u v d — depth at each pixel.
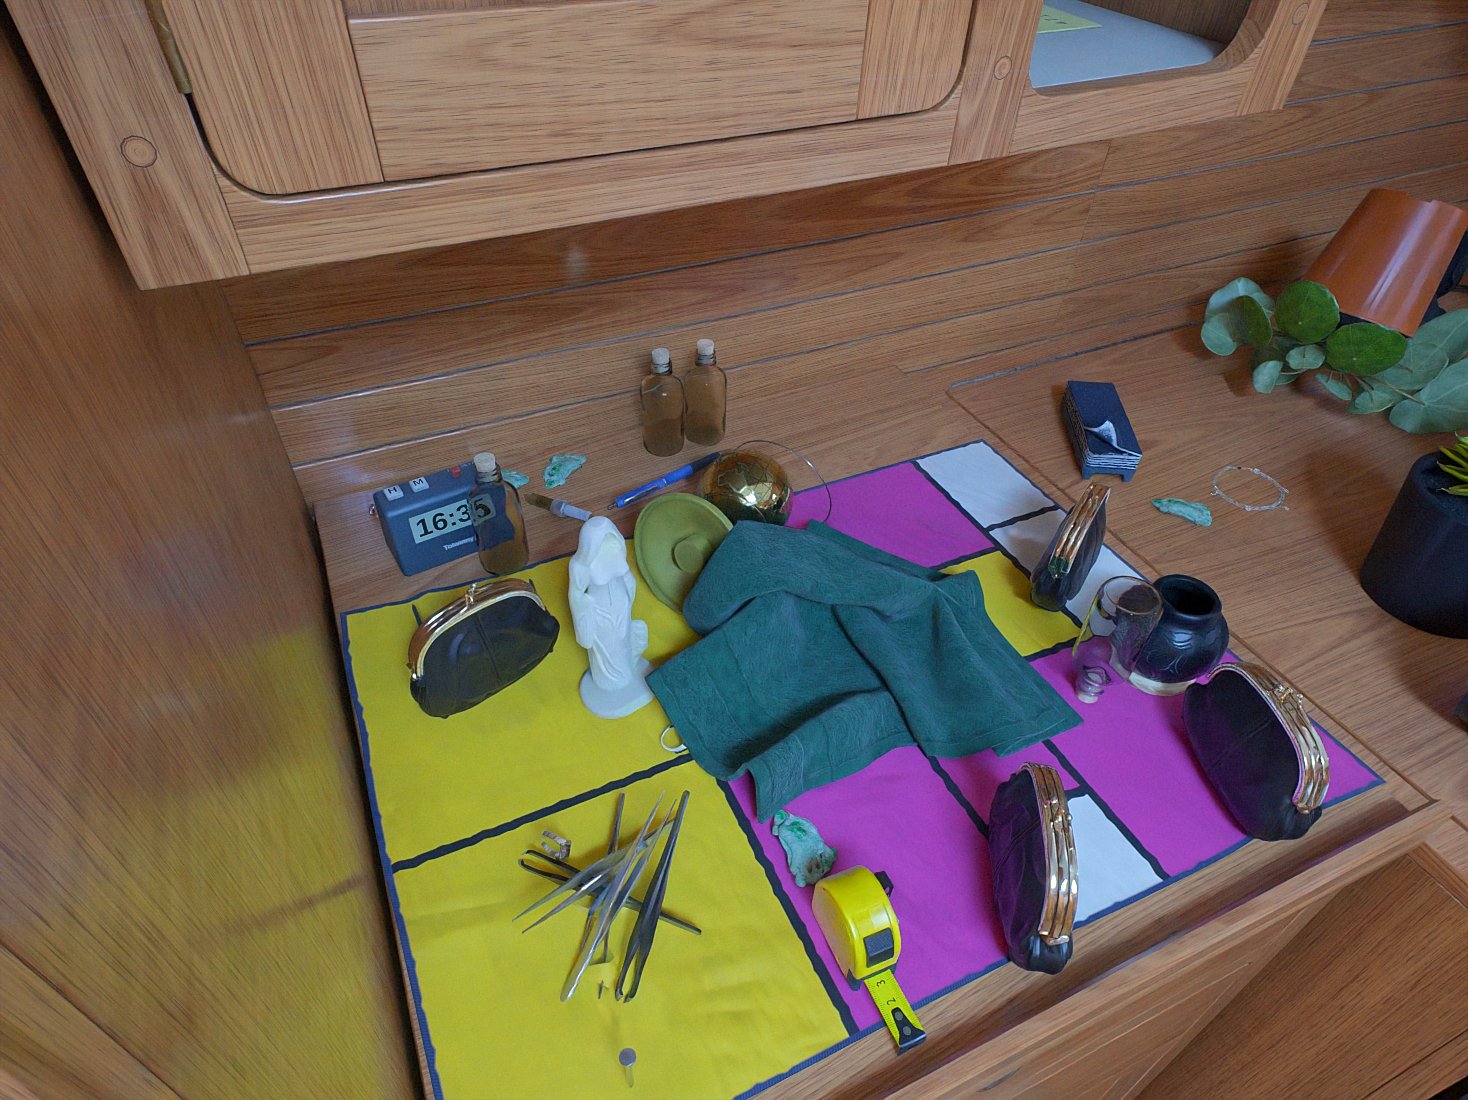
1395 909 0.613
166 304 0.406
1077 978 0.491
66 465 0.215
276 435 0.700
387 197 0.351
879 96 0.414
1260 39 0.491
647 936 0.486
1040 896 0.457
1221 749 0.562
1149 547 0.785
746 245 0.806
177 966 0.192
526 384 0.799
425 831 0.547
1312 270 0.928
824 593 0.620
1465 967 0.580
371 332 0.711
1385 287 0.876
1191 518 0.808
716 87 0.379
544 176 0.371
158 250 0.330
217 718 0.281
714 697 0.602
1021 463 0.874
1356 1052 0.676
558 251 0.735
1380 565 0.727
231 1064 0.207
